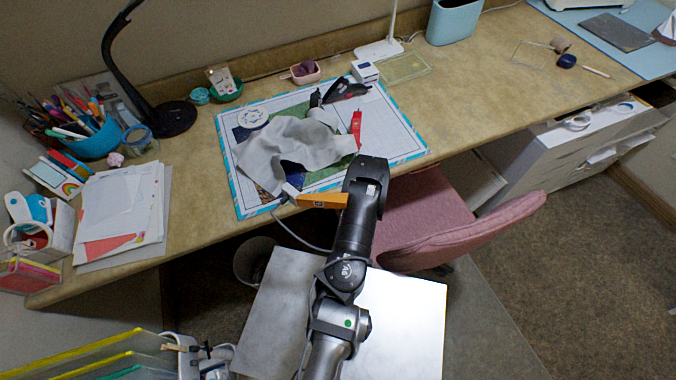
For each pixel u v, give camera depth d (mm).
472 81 1043
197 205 836
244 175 875
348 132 941
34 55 835
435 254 661
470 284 1372
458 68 1084
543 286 1349
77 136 854
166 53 959
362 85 993
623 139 1352
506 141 1187
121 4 816
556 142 1029
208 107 1049
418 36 1202
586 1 1187
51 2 760
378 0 1083
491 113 957
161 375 504
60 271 755
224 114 1016
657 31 1091
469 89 1022
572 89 994
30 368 464
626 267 1373
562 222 1506
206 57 1017
